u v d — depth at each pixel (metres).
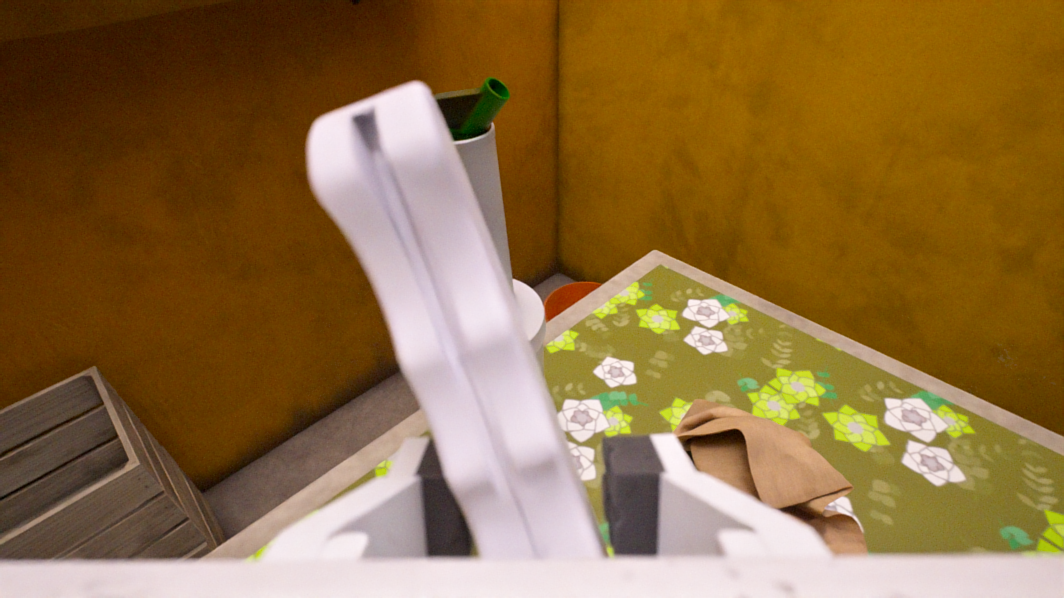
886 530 0.403
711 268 1.550
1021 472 0.435
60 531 0.817
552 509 0.082
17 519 1.061
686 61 1.307
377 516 0.083
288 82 1.107
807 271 1.330
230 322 1.258
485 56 1.423
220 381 1.309
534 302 0.370
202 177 1.075
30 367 1.015
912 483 0.432
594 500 0.432
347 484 0.458
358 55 1.184
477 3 1.334
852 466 0.446
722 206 1.425
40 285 0.968
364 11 1.150
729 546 0.070
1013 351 1.077
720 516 0.079
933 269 1.116
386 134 0.069
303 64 1.112
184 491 1.140
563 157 1.796
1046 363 1.045
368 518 0.082
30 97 0.848
